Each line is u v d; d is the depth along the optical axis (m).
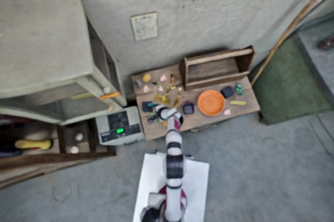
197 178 0.990
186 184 0.983
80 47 0.461
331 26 1.138
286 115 1.432
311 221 1.668
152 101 1.061
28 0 0.489
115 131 1.305
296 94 1.272
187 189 0.977
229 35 1.008
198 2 0.697
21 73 0.442
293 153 1.796
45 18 0.480
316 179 1.744
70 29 0.474
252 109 1.055
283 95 1.406
